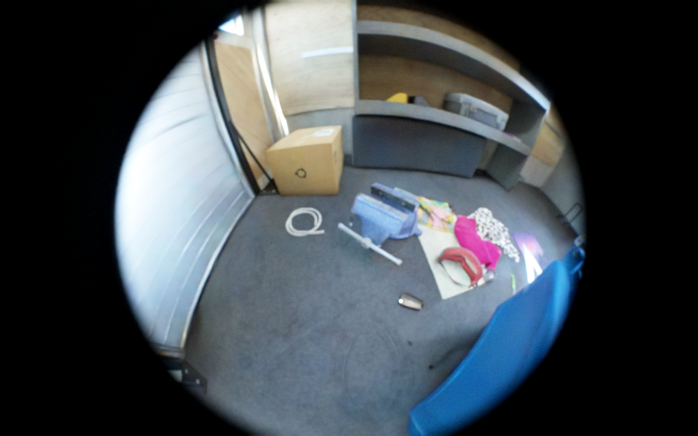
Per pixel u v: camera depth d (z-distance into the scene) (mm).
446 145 658
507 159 669
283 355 243
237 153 515
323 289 375
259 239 499
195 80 161
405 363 228
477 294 317
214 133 350
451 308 307
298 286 379
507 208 590
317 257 447
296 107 735
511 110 468
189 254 298
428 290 354
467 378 93
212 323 262
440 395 99
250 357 223
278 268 418
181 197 266
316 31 346
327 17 273
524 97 266
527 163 744
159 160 161
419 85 582
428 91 600
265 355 235
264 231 527
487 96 488
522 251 381
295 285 381
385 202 424
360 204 359
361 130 660
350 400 171
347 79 604
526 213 557
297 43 396
